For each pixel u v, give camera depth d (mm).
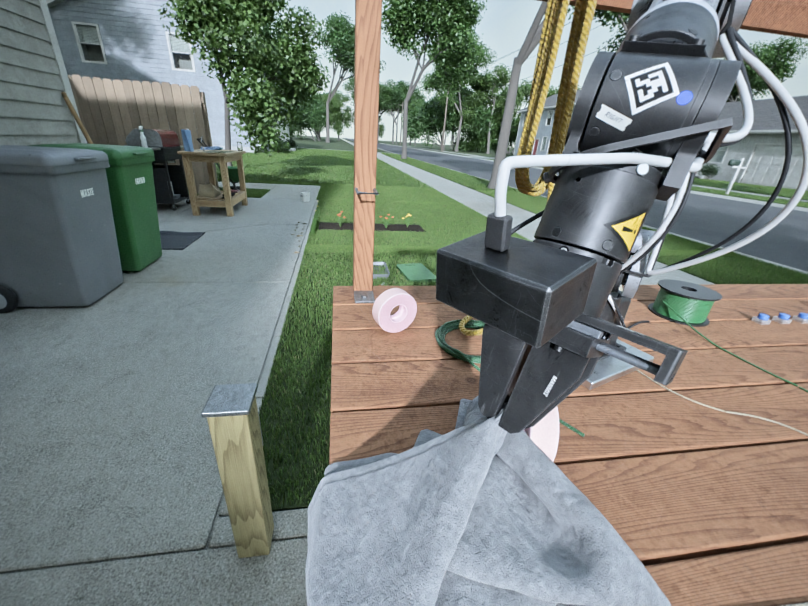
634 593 221
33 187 1975
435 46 21293
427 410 402
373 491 275
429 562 210
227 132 10381
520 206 7521
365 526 257
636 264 441
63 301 2304
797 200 298
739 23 310
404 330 569
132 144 4788
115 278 2616
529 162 164
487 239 182
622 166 195
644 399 444
